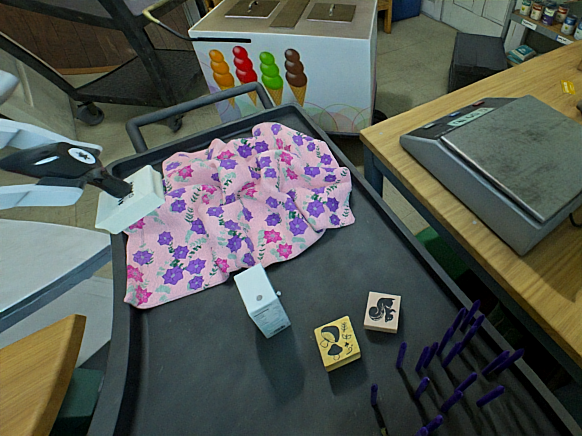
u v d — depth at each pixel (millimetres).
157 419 416
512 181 555
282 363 452
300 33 1396
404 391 436
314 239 587
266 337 469
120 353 434
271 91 1581
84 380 629
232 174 624
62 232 768
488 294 1211
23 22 2830
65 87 1894
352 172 685
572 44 1240
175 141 724
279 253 564
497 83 997
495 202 564
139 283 504
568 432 403
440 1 3377
